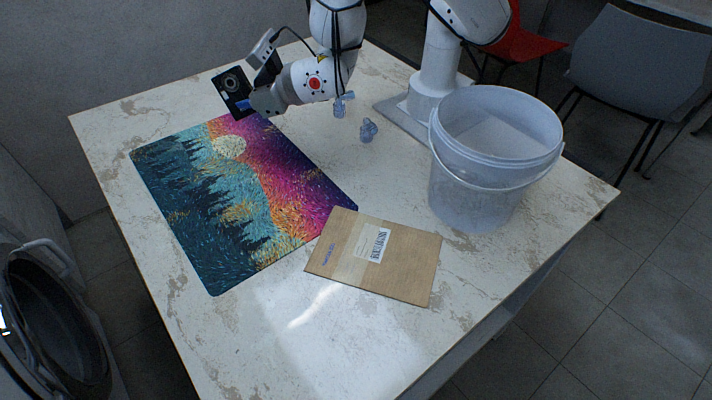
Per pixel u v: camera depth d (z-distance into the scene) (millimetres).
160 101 938
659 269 1510
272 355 532
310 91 647
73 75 1307
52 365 711
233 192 733
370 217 695
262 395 498
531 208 723
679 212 1712
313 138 851
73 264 1033
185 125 875
